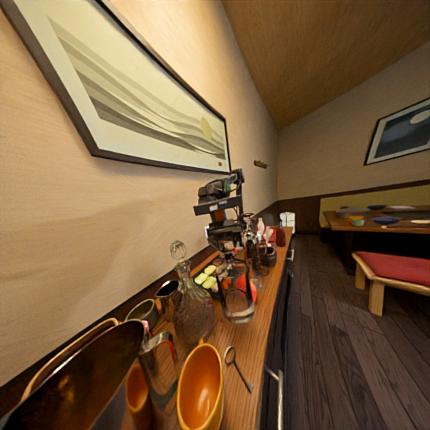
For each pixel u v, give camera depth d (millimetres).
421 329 1054
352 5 1138
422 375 867
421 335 1023
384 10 1258
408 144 1885
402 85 1834
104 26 436
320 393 794
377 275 1027
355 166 2137
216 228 334
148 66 522
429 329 1057
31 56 343
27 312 331
